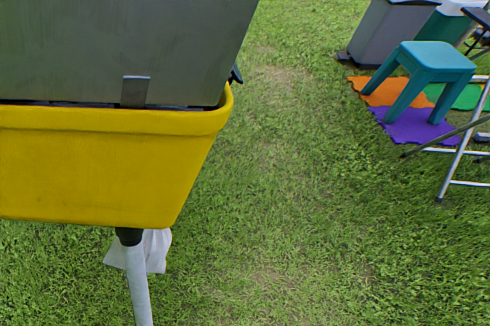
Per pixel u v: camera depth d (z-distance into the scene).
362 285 1.200
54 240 1.362
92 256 1.311
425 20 1.809
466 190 1.442
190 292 1.207
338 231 1.335
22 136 0.335
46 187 0.386
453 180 1.366
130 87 0.289
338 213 1.393
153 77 0.282
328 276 1.214
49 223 1.396
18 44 0.273
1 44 0.274
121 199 0.387
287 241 1.306
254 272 1.245
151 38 0.258
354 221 1.364
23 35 0.266
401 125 1.692
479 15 1.609
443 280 1.175
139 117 0.303
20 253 1.313
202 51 0.261
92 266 1.266
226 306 1.171
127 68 0.278
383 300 1.158
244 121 1.771
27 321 1.164
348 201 1.396
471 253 1.261
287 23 2.406
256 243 1.318
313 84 1.939
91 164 0.352
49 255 1.301
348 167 1.521
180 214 1.397
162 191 0.370
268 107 1.835
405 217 1.364
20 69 0.289
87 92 0.299
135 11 0.244
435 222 1.336
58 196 0.395
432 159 1.550
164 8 0.241
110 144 0.330
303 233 1.336
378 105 1.796
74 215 0.417
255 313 1.146
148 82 0.283
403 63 1.640
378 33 1.880
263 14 2.481
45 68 0.286
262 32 2.346
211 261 1.275
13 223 1.421
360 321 1.112
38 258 1.296
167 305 1.180
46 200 0.402
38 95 0.307
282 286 1.201
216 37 0.252
